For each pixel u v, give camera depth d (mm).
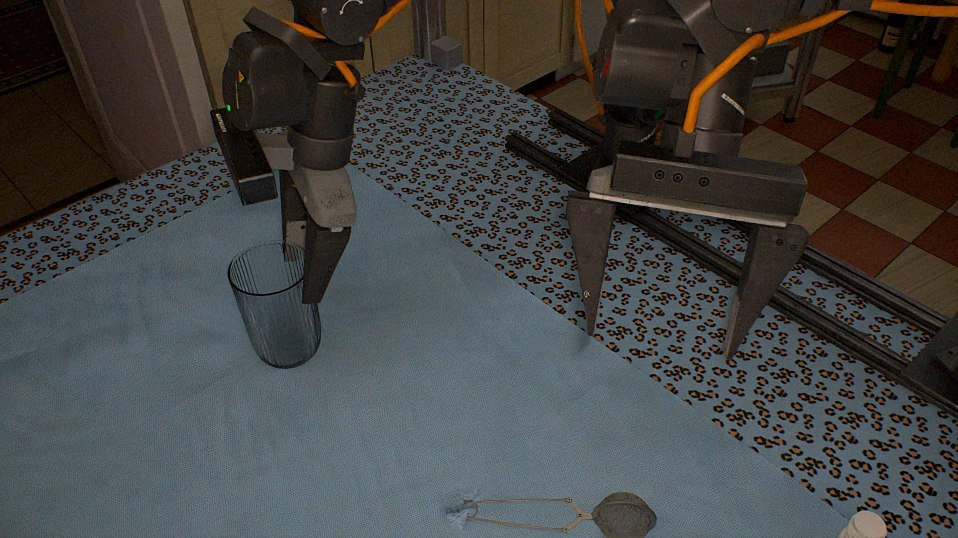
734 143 590
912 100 2763
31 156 2583
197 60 1523
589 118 2707
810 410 823
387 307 932
